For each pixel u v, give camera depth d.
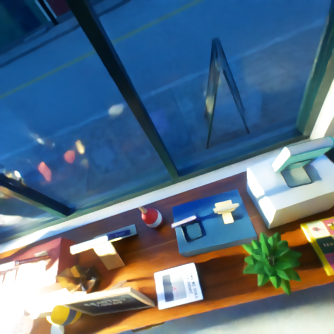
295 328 1.209
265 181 0.936
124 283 1.139
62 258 1.228
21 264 1.006
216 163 1.362
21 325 1.118
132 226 1.337
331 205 0.984
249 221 1.016
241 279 0.993
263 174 0.959
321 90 0.998
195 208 1.154
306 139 1.307
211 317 1.372
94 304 0.985
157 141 1.067
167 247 1.207
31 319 1.178
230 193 1.135
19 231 1.620
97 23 0.621
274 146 1.309
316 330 1.176
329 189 0.826
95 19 0.614
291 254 0.854
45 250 1.267
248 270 0.881
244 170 1.329
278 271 0.827
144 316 1.041
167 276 1.050
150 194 1.472
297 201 0.840
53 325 1.165
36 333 1.175
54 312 0.998
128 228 1.340
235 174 1.334
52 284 1.135
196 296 0.957
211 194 1.309
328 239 0.951
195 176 1.420
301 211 0.949
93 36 0.636
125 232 1.259
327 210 1.039
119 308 1.069
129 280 1.171
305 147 0.716
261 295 0.933
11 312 1.304
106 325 1.077
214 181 1.357
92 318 1.120
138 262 1.214
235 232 1.008
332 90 0.988
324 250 0.933
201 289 0.984
